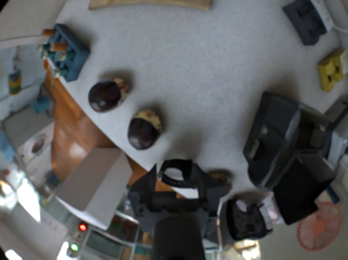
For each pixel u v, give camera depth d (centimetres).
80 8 8.5
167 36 12.5
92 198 69.7
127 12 10.5
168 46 13.2
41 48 7.6
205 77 14.9
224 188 20.1
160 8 10.4
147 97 16.7
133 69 14.8
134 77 15.3
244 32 11.3
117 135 20.2
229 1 9.2
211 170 22.7
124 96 15.1
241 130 18.2
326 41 7.4
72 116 117.5
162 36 12.5
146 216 11.3
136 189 13.0
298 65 11.9
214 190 13.7
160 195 12.5
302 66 11.7
